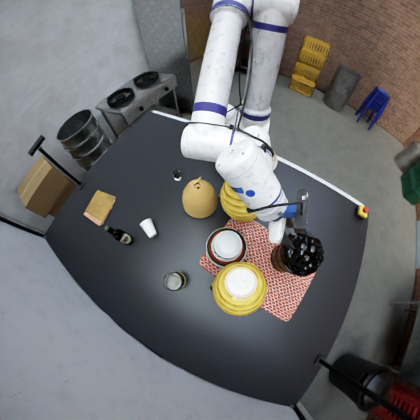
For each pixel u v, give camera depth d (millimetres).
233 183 340
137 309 682
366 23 1190
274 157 751
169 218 870
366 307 1328
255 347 614
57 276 613
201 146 422
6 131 737
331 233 829
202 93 388
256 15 338
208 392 461
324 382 1009
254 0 279
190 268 770
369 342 1132
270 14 314
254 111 694
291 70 2985
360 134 2458
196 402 371
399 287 1356
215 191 843
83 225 848
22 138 936
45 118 1089
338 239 813
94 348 392
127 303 691
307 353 580
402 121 2158
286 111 2567
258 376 547
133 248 804
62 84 1057
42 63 724
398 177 2083
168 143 1080
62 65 923
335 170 2073
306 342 606
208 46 355
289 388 501
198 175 973
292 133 2336
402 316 1175
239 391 513
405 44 994
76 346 337
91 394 201
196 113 408
